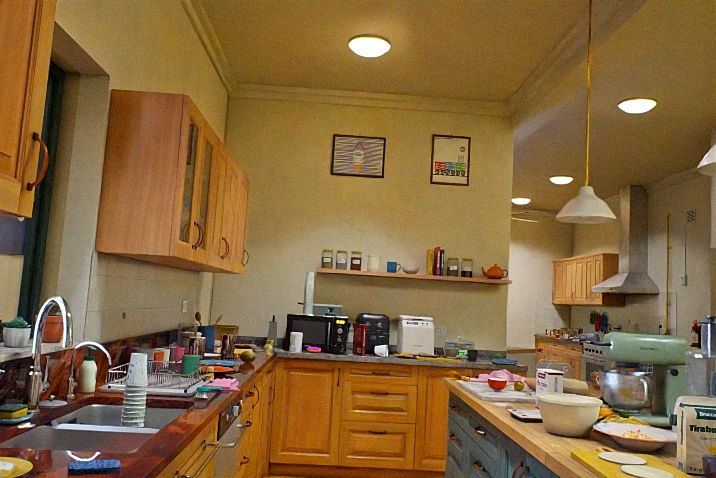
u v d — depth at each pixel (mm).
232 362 3536
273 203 5314
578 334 10222
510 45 4243
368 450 4573
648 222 8419
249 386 3265
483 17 3858
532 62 4511
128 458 1506
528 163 7620
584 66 3968
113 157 2642
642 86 4849
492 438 2524
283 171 5345
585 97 5173
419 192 5374
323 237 5301
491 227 5367
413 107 5417
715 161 1765
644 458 1765
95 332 2649
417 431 4600
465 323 5274
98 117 2636
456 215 5366
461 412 3131
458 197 5383
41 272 2548
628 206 8479
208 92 4568
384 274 5038
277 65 4875
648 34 3465
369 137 5389
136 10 2927
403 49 4419
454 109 5430
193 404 2312
